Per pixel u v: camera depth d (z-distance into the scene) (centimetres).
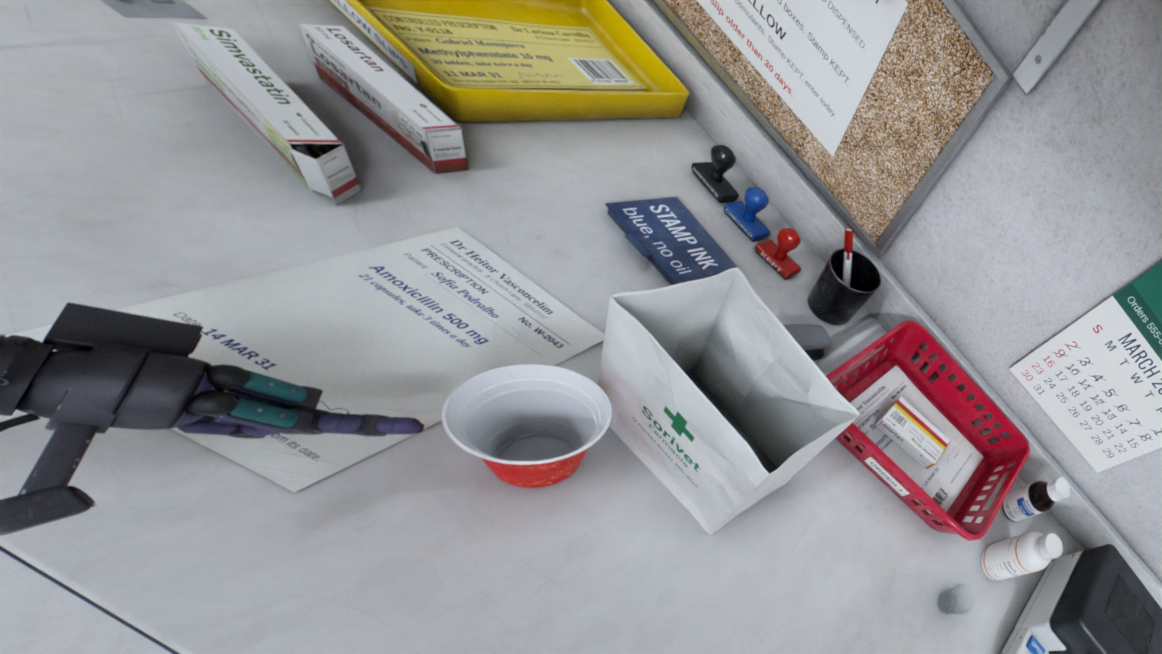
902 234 61.9
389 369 34.2
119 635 63.2
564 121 50.6
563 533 36.9
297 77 37.4
